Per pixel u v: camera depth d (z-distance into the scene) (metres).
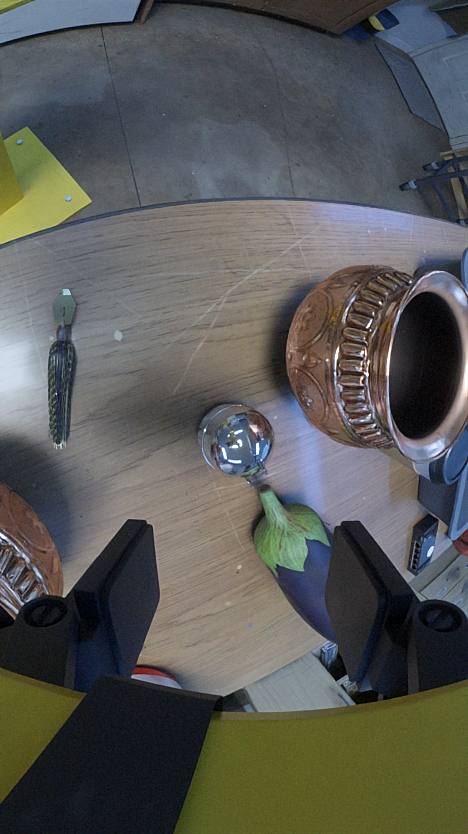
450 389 0.193
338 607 0.081
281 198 0.214
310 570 0.260
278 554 0.257
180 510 0.271
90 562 0.253
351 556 0.075
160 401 0.235
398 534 0.432
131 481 0.245
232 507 0.291
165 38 0.481
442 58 0.555
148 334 0.215
